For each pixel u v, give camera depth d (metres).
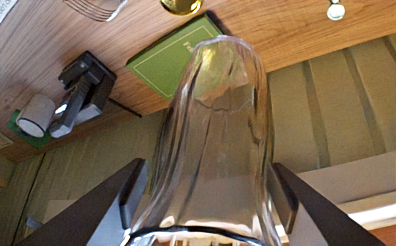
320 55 0.456
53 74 0.545
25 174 1.034
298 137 0.394
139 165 0.096
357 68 0.398
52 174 0.838
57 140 0.820
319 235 0.054
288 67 0.488
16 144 0.921
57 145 0.853
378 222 0.288
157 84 0.513
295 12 0.366
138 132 0.667
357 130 0.338
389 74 0.347
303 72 0.465
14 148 0.963
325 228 0.055
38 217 0.738
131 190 0.079
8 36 0.453
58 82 0.567
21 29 0.437
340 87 0.394
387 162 0.280
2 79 0.577
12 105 0.677
